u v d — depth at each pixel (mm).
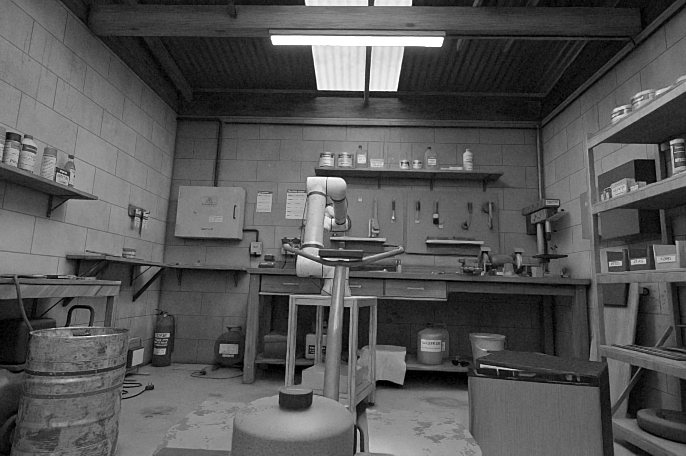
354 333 2229
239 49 3607
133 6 2700
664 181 1741
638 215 2321
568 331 3311
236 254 3826
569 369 1498
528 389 1401
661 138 2237
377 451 786
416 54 3589
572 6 3009
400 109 3995
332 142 3967
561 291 3056
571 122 3359
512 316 3644
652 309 2383
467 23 2592
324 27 2624
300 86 4101
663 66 2352
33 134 2274
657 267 1831
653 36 2440
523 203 3803
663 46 2356
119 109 3078
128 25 2679
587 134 2349
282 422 535
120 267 3151
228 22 2655
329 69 3831
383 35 2620
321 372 2359
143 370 3339
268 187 3918
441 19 2603
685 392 2111
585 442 1340
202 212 3752
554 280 3014
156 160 3662
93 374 1609
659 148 2321
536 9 2589
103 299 2950
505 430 1399
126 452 1744
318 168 3699
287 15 2647
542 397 1388
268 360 3043
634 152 2579
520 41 3375
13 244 2163
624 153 2676
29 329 1741
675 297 2188
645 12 2532
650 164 2364
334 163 3785
